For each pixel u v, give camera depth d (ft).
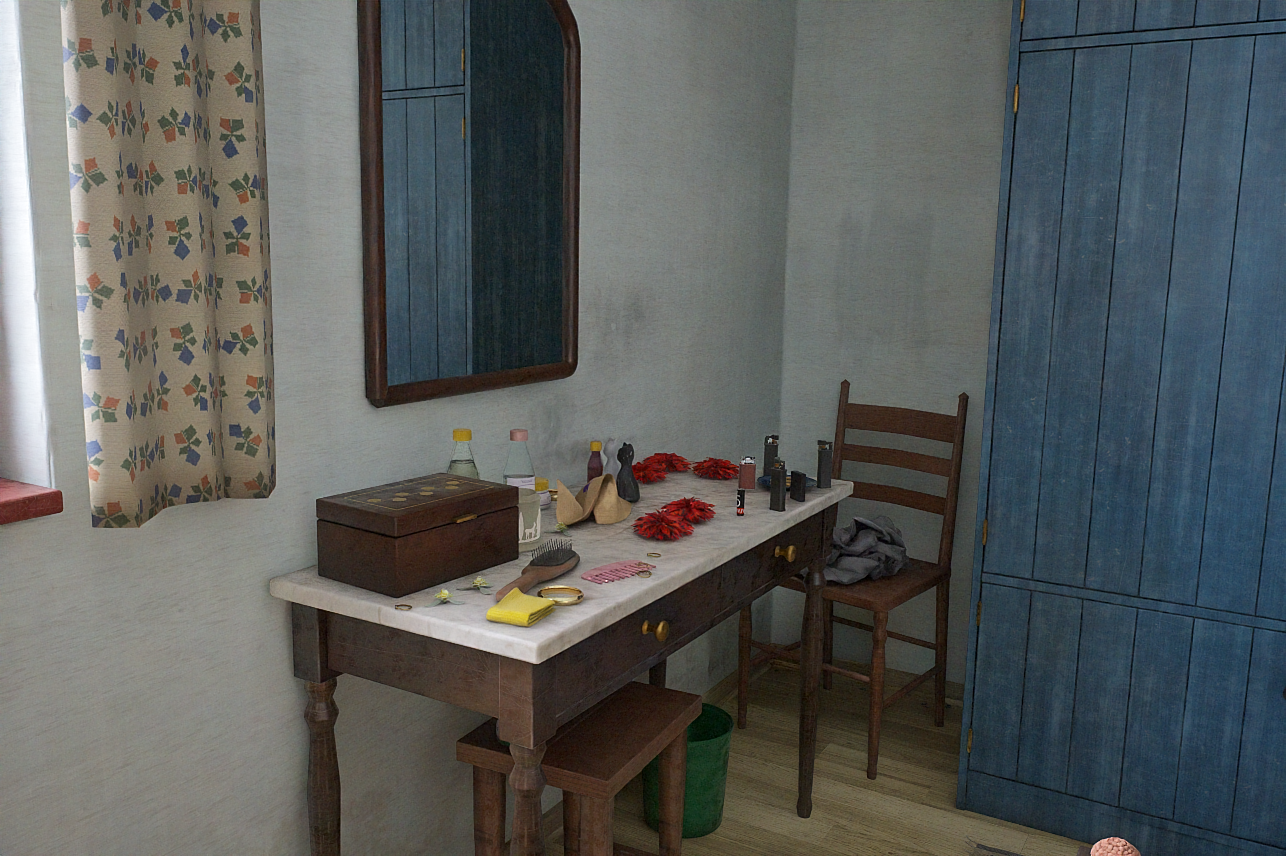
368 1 5.143
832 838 7.488
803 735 7.643
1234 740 6.909
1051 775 7.535
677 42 7.940
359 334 5.441
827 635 9.934
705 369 8.878
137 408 4.124
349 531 4.897
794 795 8.076
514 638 4.314
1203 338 6.704
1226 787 6.969
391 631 4.866
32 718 4.137
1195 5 6.501
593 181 7.158
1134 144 6.761
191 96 4.169
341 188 5.241
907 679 10.002
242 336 4.538
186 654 4.722
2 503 3.856
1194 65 6.539
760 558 6.435
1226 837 7.009
